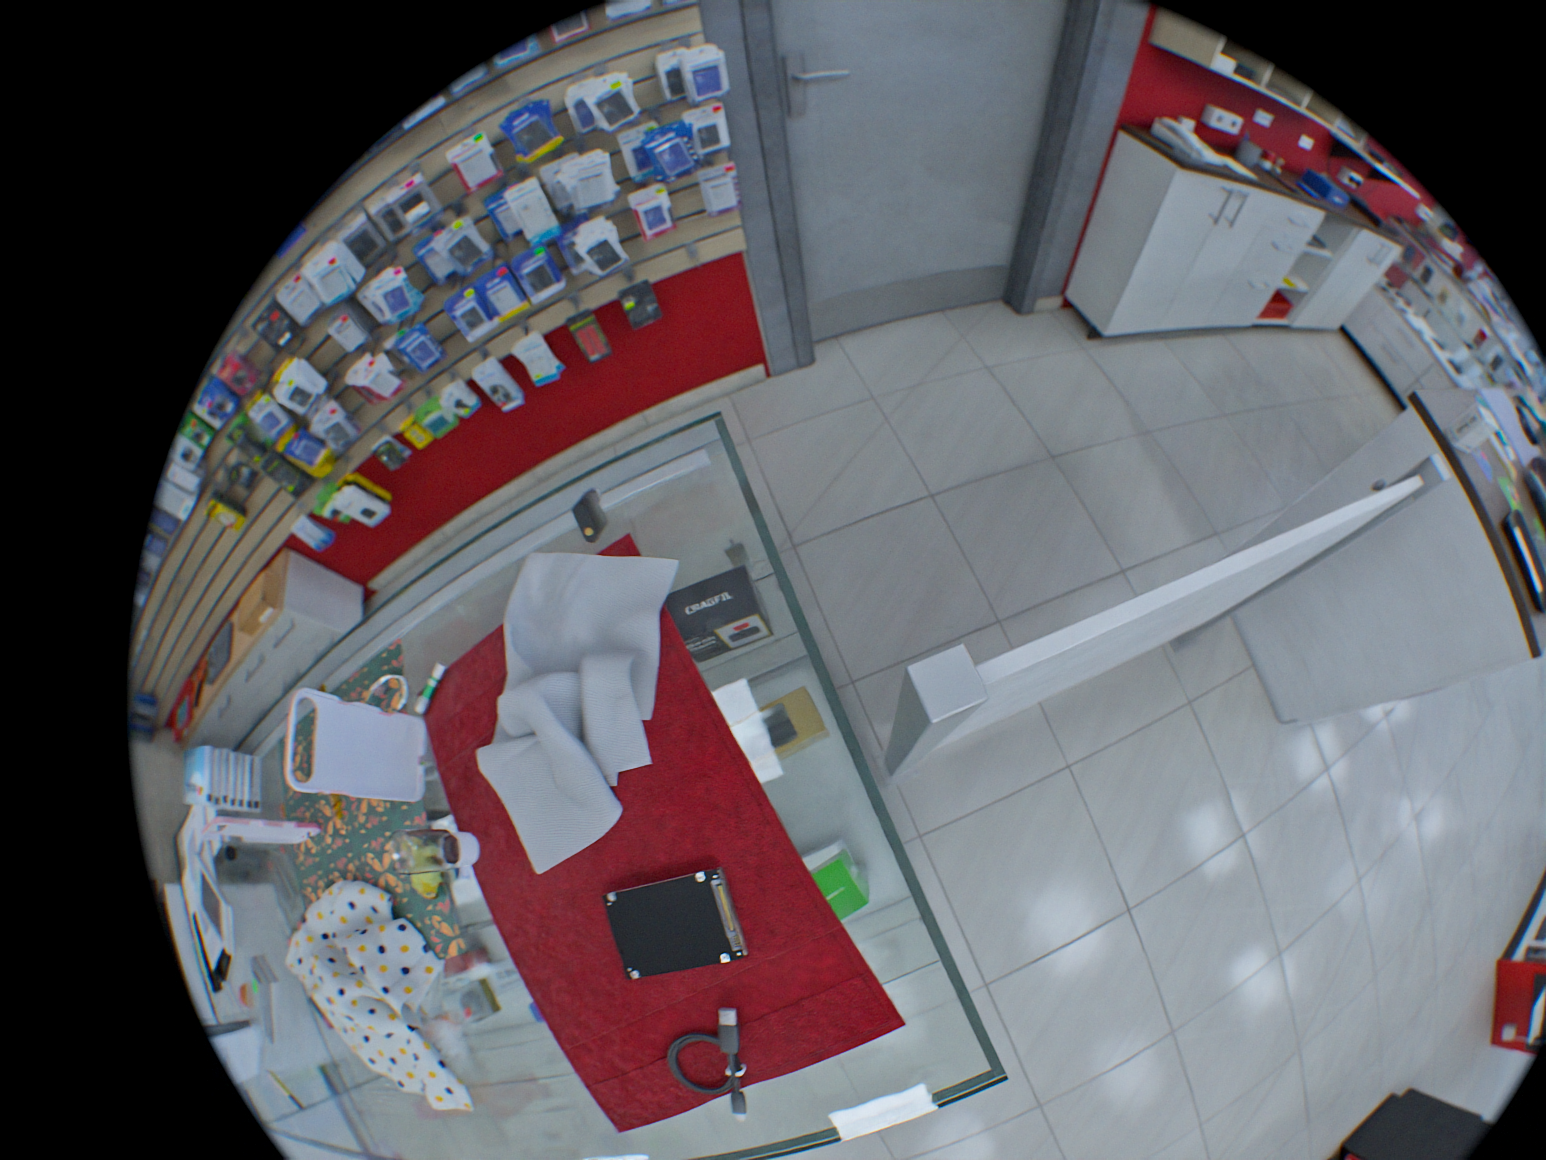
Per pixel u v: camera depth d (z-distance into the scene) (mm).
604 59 363
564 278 818
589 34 278
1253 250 1142
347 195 282
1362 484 780
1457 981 1122
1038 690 783
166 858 661
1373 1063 1093
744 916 355
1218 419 1594
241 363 339
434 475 1216
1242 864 1282
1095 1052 1184
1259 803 1316
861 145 897
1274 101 544
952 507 1491
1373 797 1309
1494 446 524
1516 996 896
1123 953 1241
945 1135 1139
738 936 348
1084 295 1521
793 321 1385
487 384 978
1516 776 1297
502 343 957
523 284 748
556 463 1485
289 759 217
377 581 1406
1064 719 1367
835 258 1288
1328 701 1128
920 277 1470
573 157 540
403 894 352
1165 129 746
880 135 874
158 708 723
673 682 388
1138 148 843
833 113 770
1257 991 1200
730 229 982
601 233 704
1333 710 1117
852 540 1469
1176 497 1512
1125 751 1351
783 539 1471
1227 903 1260
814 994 344
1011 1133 1136
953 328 1653
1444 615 676
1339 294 1395
